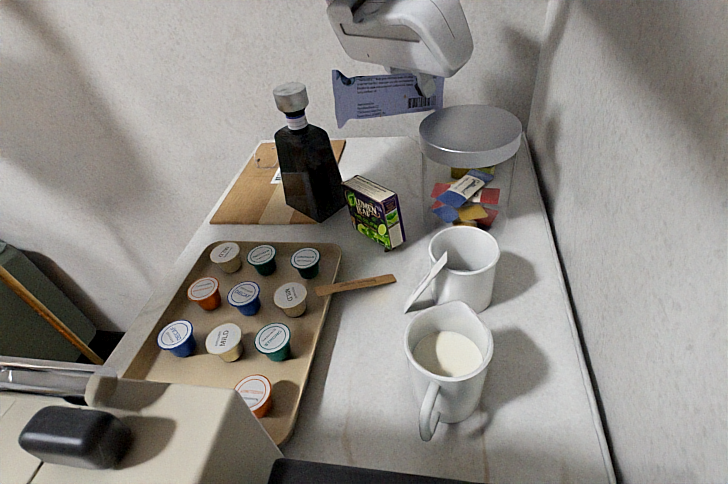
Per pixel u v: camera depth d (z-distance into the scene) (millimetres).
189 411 119
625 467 314
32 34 750
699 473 224
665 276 263
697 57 233
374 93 450
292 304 429
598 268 378
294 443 353
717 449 210
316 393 385
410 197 598
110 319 1464
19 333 1154
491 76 682
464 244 447
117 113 844
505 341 405
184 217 1034
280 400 381
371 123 775
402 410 364
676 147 253
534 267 472
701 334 225
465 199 492
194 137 857
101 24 718
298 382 393
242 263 528
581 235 428
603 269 366
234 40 703
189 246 570
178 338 412
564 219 491
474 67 676
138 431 116
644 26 298
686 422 237
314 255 481
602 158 374
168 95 797
